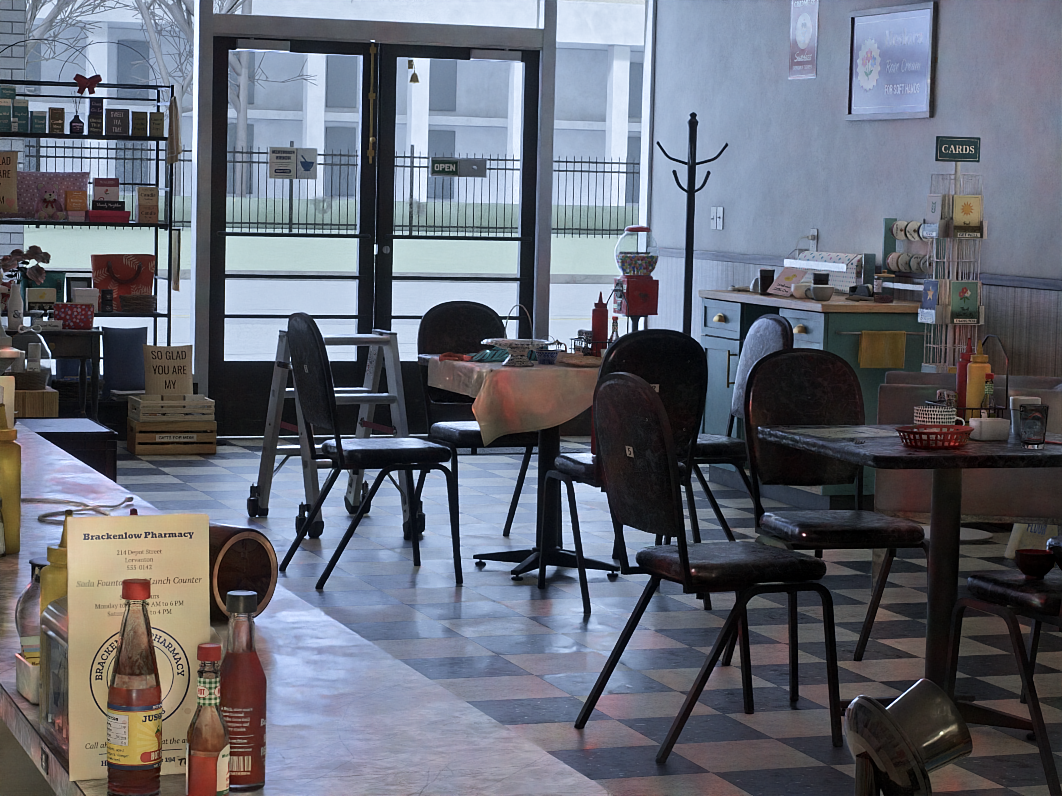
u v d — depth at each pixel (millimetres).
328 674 3114
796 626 6862
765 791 5807
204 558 2584
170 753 2572
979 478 8567
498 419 8551
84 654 2538
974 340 10728
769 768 6040
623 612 8211
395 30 13462
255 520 10203
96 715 2543
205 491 11107
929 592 6525
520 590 8605
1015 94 10412
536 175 13838
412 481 9063
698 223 13435
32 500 4696
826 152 12024
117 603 2550
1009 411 8532
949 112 10924
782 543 6914
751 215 12814
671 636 7792
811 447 6392
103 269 12818
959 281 10104
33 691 2886
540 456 9008
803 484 7277
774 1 12549
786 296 11262
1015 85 10412
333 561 8535
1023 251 10360
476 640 7639
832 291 10949
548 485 8581
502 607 8249
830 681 6274
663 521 6132
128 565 2554
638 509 6233
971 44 10745
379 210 13553
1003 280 10479
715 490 11619
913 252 11231
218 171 13239
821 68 12069
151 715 2447
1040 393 8515
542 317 13887
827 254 11722
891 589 8830
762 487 11420
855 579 9039
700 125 13403
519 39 13702
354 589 8538
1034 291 10276
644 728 6453
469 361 8878
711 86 13268
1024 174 10350
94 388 12195
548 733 6365
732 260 12994
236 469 11978
